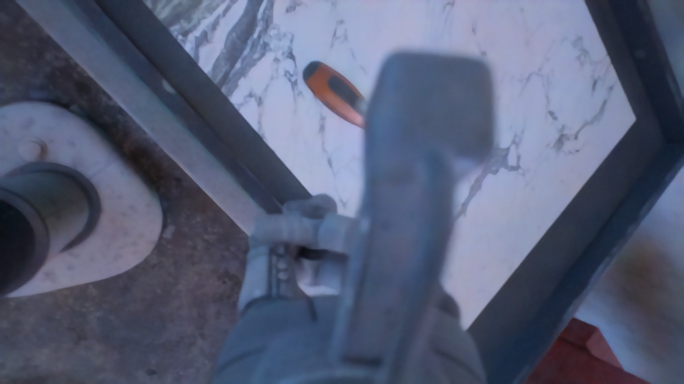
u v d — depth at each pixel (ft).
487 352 1.377
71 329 3.572
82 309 3.590
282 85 0.997
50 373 3.543
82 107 3.142
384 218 0.177
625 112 1.541
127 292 3.726
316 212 0.421
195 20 0.902
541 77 1.344
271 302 0.325
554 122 1.390
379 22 1.085
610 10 1.452
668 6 1.442
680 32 1.473
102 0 0.830
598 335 2.211
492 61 1.253
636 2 1.377
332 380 0.210
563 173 1.435
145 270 3.768
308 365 0.216
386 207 0.175
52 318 3.505
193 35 0.904
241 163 0.957
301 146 1.033
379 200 0.173
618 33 1.482
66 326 3.553
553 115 1.385
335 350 0.216
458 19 1.186
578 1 1.379
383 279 0.191
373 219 0.177
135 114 1.004
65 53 3.347
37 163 2.633
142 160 3.663
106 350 3.704
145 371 3.862
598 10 1.426
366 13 1.067
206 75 0.926
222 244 4.031
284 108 1.005
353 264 0.191
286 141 1.016
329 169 1.070
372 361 0.213
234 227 4.062
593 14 1.418
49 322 3.499
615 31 1.474
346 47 1.054
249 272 0.369
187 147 1.061
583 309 3.621
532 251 1.414
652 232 2.305
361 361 0.213
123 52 0.832
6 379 3.418
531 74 1.324
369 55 1.083
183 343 3.978
